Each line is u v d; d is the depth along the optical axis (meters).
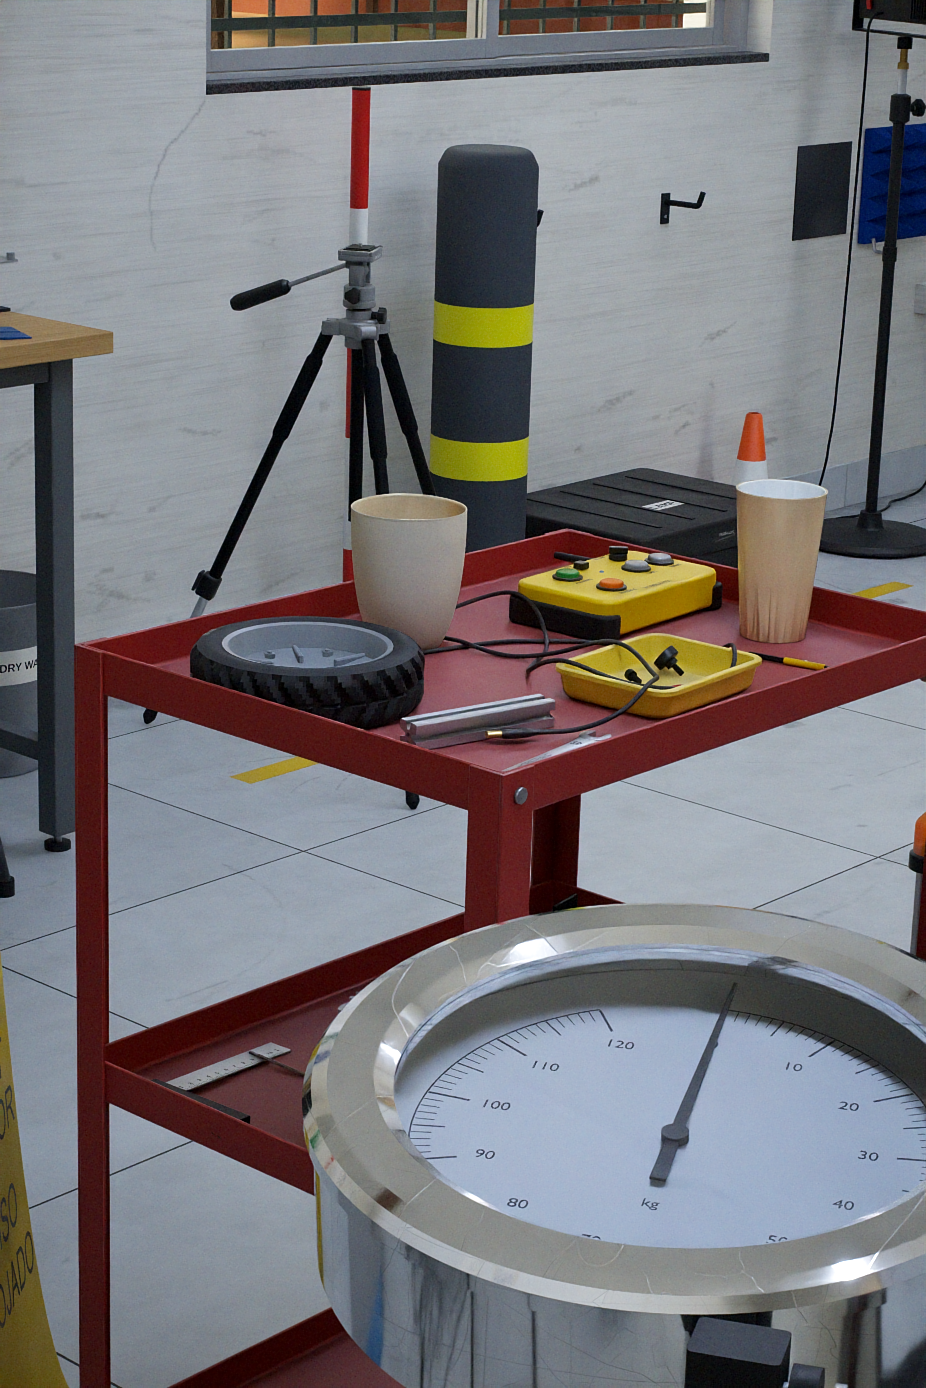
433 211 5.319
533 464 5.691
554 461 5.739
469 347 5.140
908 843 4.332
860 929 3.981
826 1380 0.830
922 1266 0.827
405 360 5.348
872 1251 0.826
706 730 2.022
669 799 4.497
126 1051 2.247
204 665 2.050
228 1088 2.231
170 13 4.742
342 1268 0.888
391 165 5.210
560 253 5.616
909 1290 0.826
